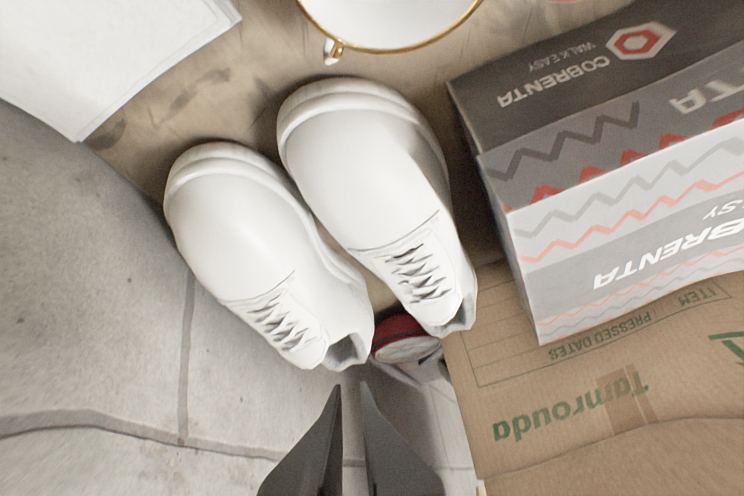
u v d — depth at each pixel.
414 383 0.904
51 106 0.218
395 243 0.287
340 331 0.386
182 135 0.285
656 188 0.212
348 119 0.246
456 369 0.469
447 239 0.305
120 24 0.190
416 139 0.272
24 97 0.214
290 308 0.331
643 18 0.236
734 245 0.303
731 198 0.237
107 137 0.269
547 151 0.216
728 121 0.178
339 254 0.444
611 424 0.368
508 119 0.244
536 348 0.443
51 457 0.188
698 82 0.194
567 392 0.406
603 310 0.364
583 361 0.414
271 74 0.260
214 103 0.269
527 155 0.220
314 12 0.178
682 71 0.201
